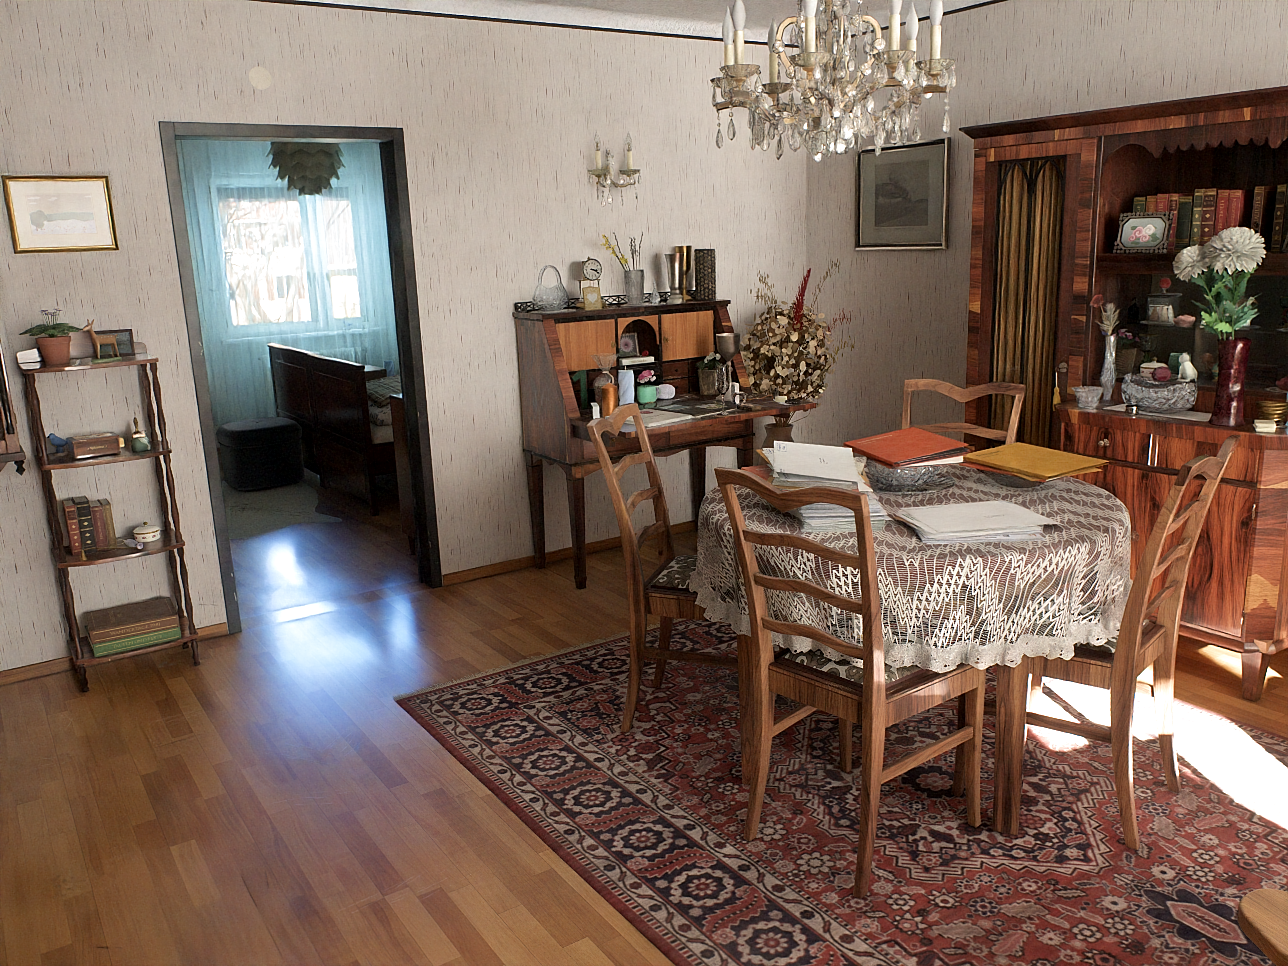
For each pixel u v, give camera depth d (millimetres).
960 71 4797
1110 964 2270
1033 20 4452
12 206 3722
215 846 2851
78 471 4001
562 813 2942
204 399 4197
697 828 2844
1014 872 2603
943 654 2505
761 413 4628
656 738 3360
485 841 2829
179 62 3947
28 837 2928
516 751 3307
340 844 2840
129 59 3855
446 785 3128
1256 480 3329
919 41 4961
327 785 3152
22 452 3732
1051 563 2520
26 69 3686
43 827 2977
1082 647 2700
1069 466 3044
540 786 3091
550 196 4899
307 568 5284
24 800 3128
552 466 5162
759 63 5427
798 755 3219
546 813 2945
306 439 7178
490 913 2526
